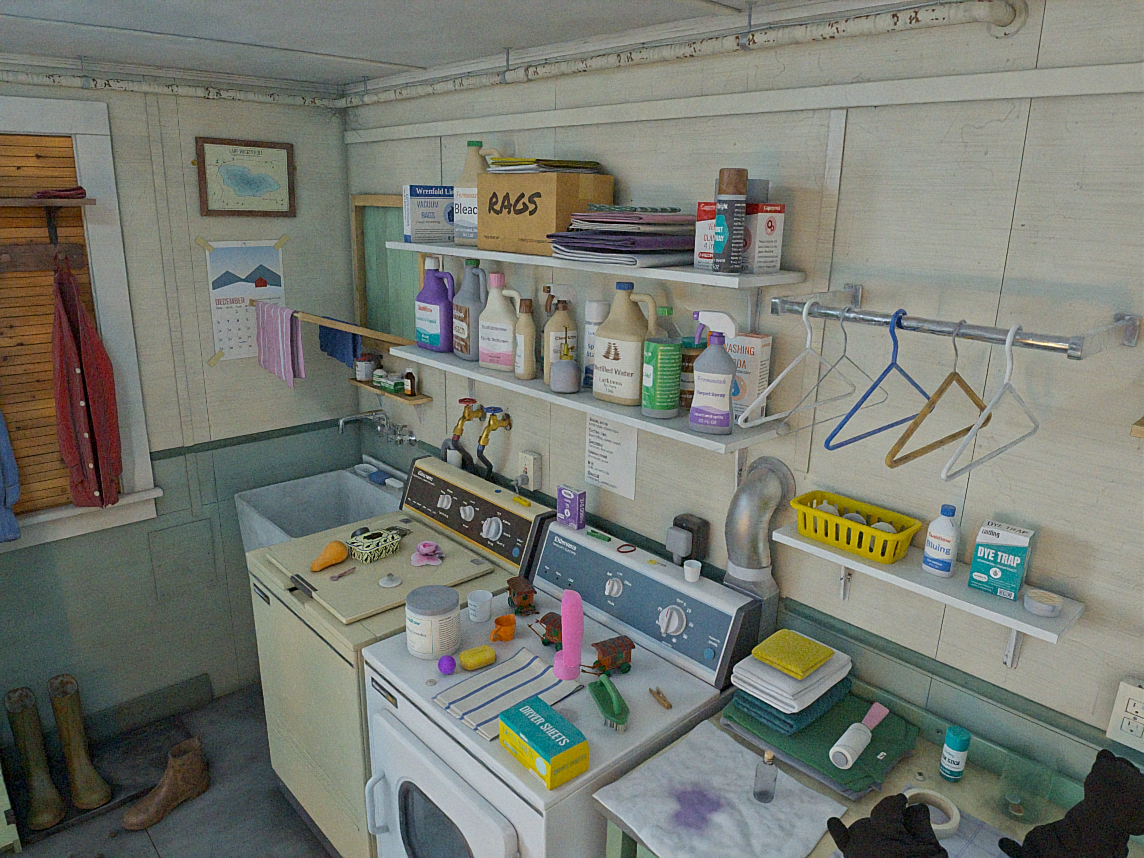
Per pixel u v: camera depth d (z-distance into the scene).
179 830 2.484
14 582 2.568
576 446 2.329
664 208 1.764
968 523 1.512
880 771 1.502
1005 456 1.439
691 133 1.829
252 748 2.877
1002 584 1.392
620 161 2.006
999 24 1.294
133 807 2.502
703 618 1.837
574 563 2.144
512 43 2.078
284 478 3.155
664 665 1.868
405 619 2.044
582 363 2.246
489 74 2.196
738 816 1.421
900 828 1.211
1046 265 1.332
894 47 1.453
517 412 2.511
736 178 1.505
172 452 2.825
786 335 1.739
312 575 2.223
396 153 2.766
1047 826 1.278
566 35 1.960
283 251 2.945
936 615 1.593
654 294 2.002
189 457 2.873
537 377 2.176
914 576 1.472
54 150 2.377
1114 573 1.335
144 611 2.887
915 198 1.477
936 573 1.474
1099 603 1.361
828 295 1.522
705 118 1.793
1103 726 1.388
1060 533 1.390
